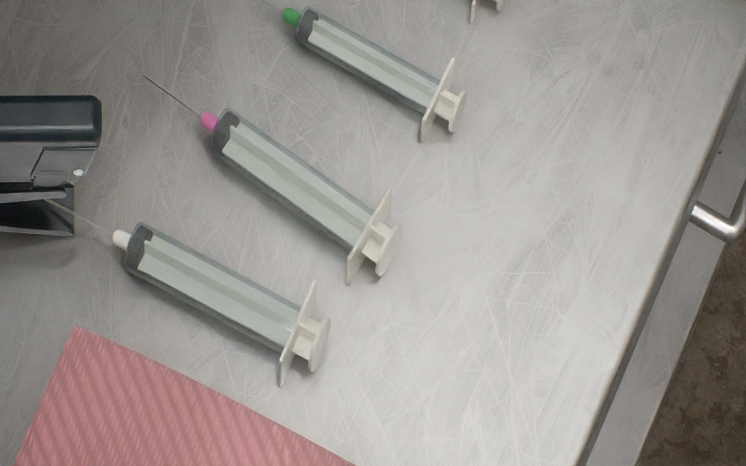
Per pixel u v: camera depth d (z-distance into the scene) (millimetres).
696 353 2051
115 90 1066
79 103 952
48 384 952
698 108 1079
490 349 1011
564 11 1101
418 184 1050
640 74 1086
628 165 1061
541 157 1061
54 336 1003
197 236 1031
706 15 1105
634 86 1083
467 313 1019
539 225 1043
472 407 997
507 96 1076
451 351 1010
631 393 1801
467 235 1039
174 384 955
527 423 995
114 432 942
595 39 1095
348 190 1047
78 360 958
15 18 1082
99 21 1084
